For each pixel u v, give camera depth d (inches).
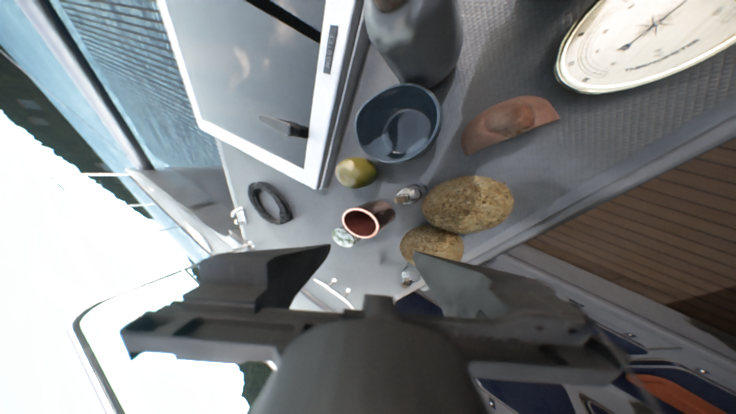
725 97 5.12
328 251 5.41
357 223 13.48
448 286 3.59
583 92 6.04
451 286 3.49
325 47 8.78
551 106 6.35
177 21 13.95
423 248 10.13
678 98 5.49
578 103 6.53
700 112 5.42
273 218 25.74
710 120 5.42
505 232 10.20
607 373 2.01
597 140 6.73
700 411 23.72
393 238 15.20
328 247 5.31
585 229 33.96
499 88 7.39
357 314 2.14
